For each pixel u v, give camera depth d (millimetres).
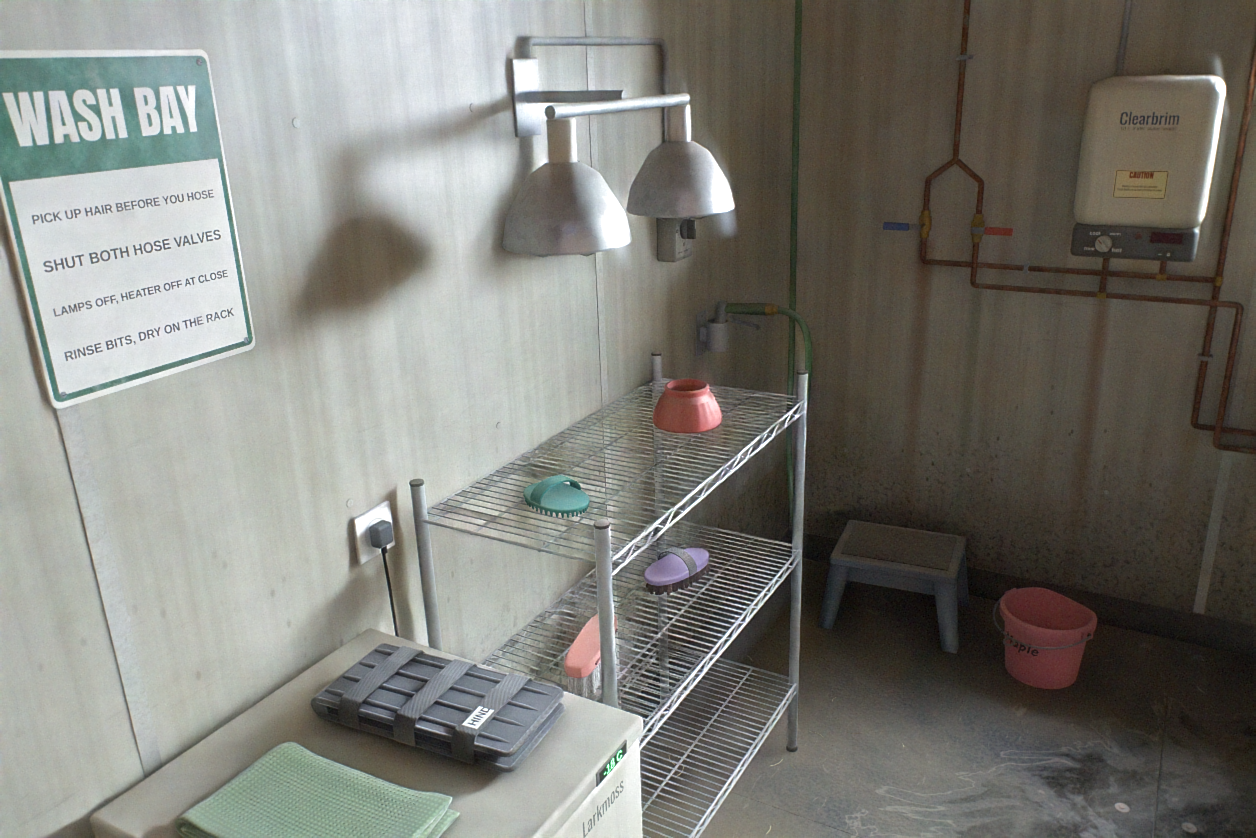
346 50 1483
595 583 2386
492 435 1939
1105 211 2509
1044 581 3164
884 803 2390
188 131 1268
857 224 3111
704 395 2090
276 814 1216
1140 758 2510
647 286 2402
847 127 3033
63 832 1262
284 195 1421
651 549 2408
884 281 3124
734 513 3105
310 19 1417
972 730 2636
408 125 1618
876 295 3151
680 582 2226
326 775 1278
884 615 3191
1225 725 2621
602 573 1549
